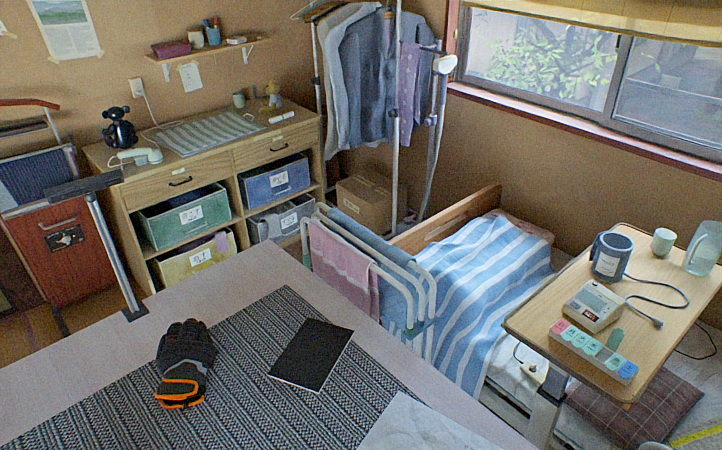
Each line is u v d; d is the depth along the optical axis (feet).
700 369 5.728
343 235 5.055
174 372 3.786
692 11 5.482
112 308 8.483
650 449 4.142
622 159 6.642
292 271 5.006
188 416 3.616
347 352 4.108
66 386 3.851
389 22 7.710
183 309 4.563
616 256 5.014
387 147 10.425
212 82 9.069
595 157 6.931
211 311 4.537
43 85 7.281
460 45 8.302
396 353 4.098
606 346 4.363
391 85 8.358
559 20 6.621
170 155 7.591
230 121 8.653
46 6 6.942
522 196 8.186
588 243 7.569
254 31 9.210
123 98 8.118
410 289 4.906
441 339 6.165
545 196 7.837
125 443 3.438
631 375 4.093
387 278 4.426
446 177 9.396
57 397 3.770
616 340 4.303
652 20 5.800
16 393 3.819
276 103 8.948
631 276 5.299
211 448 3.404
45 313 8.394
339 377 3.897
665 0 5.617
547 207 7.890
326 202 10.883
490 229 7.296
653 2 5.702
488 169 8.519
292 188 9.407
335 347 4.120
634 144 6.423
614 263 5.060
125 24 7.670
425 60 8.318
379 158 10.792
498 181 8.453
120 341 4.237
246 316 4.473
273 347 4.163
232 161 8.130
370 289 4.869
